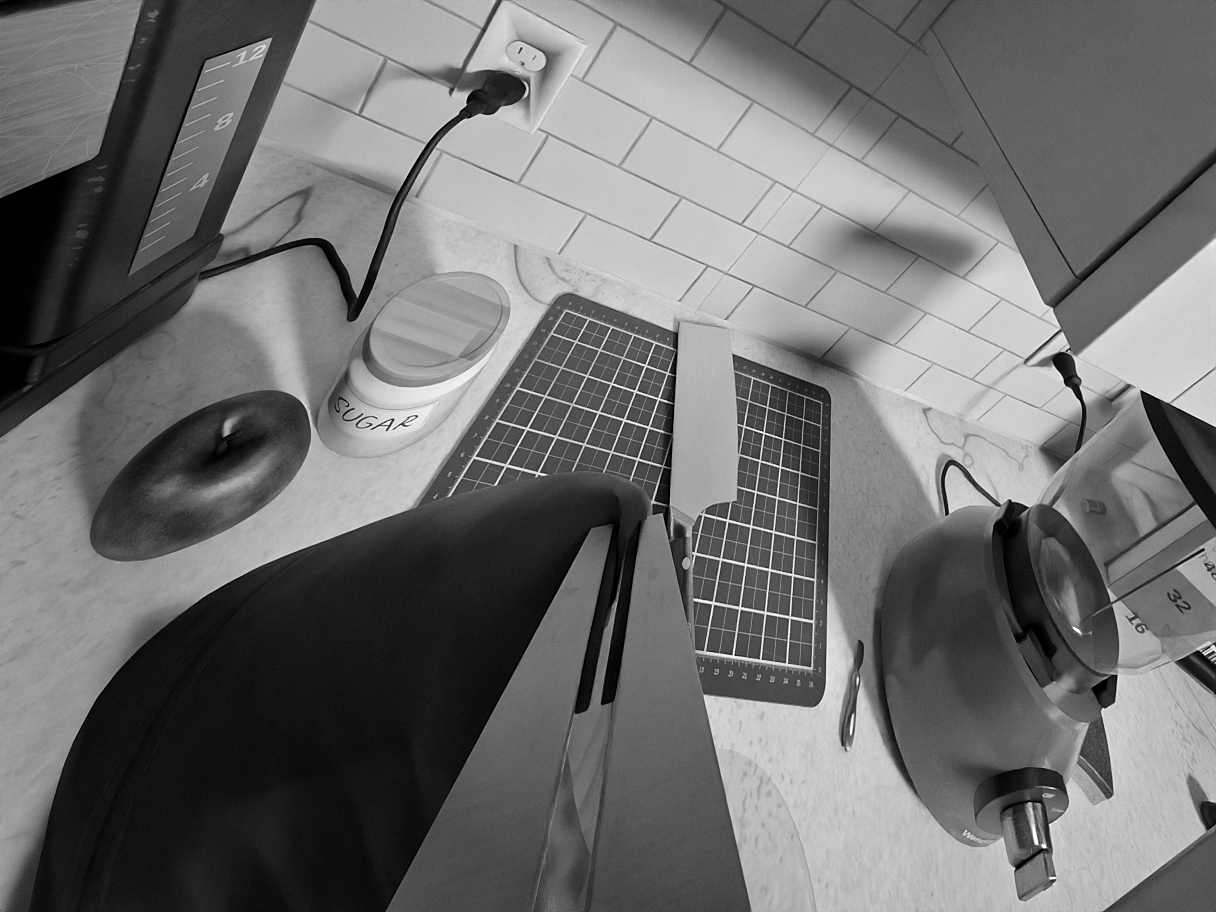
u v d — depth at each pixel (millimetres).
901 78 474
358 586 110
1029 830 321
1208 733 546
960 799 342
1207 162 160
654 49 435
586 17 417
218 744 99
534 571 96
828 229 536
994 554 401
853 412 586
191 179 257
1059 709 339
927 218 546
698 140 475
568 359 440
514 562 99
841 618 417
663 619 74
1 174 174
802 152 494
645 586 81
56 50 166
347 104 423
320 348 349
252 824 91
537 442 381
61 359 252
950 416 680
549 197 481
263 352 331
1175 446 334
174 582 251
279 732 97
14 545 234
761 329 583
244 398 278
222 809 93
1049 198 205
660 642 70
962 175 528
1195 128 168
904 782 362
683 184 492
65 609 230
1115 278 162
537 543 99
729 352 543
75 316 244
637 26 425
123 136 209
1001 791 328
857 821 332
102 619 233
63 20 163
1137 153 182
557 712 59
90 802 99
